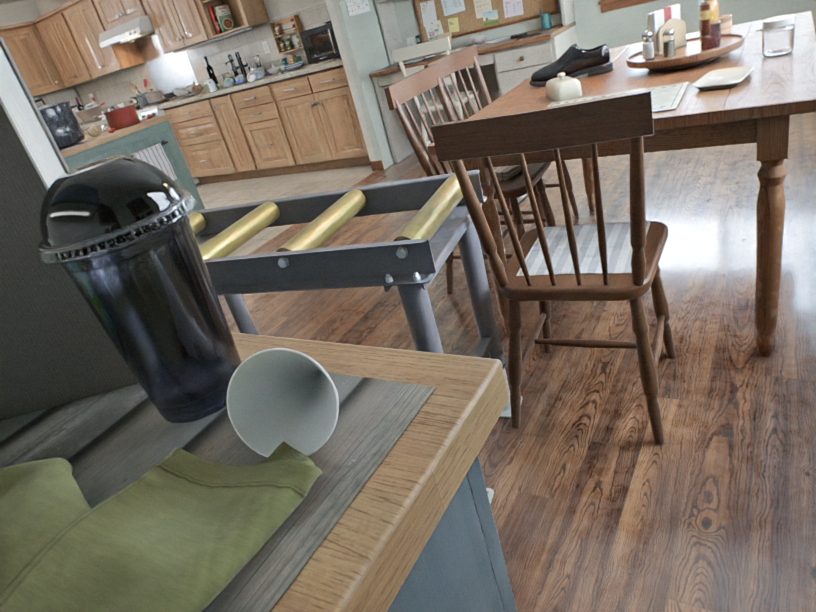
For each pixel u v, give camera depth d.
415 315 1.194
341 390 0.415
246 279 1.355
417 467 0.328
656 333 1.610
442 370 0.407
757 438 1.423
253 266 1.326
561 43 3.967
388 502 0.310
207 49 6.081
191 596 0.268
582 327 2.051
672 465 1.419
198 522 0.313
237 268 1.348
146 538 0.303
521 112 1.159
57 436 0.461
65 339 0.481
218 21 5.529
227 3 5.653
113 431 0.445
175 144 4.273
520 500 1.446
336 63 4.669
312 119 5.122
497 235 1.918
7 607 0.276
